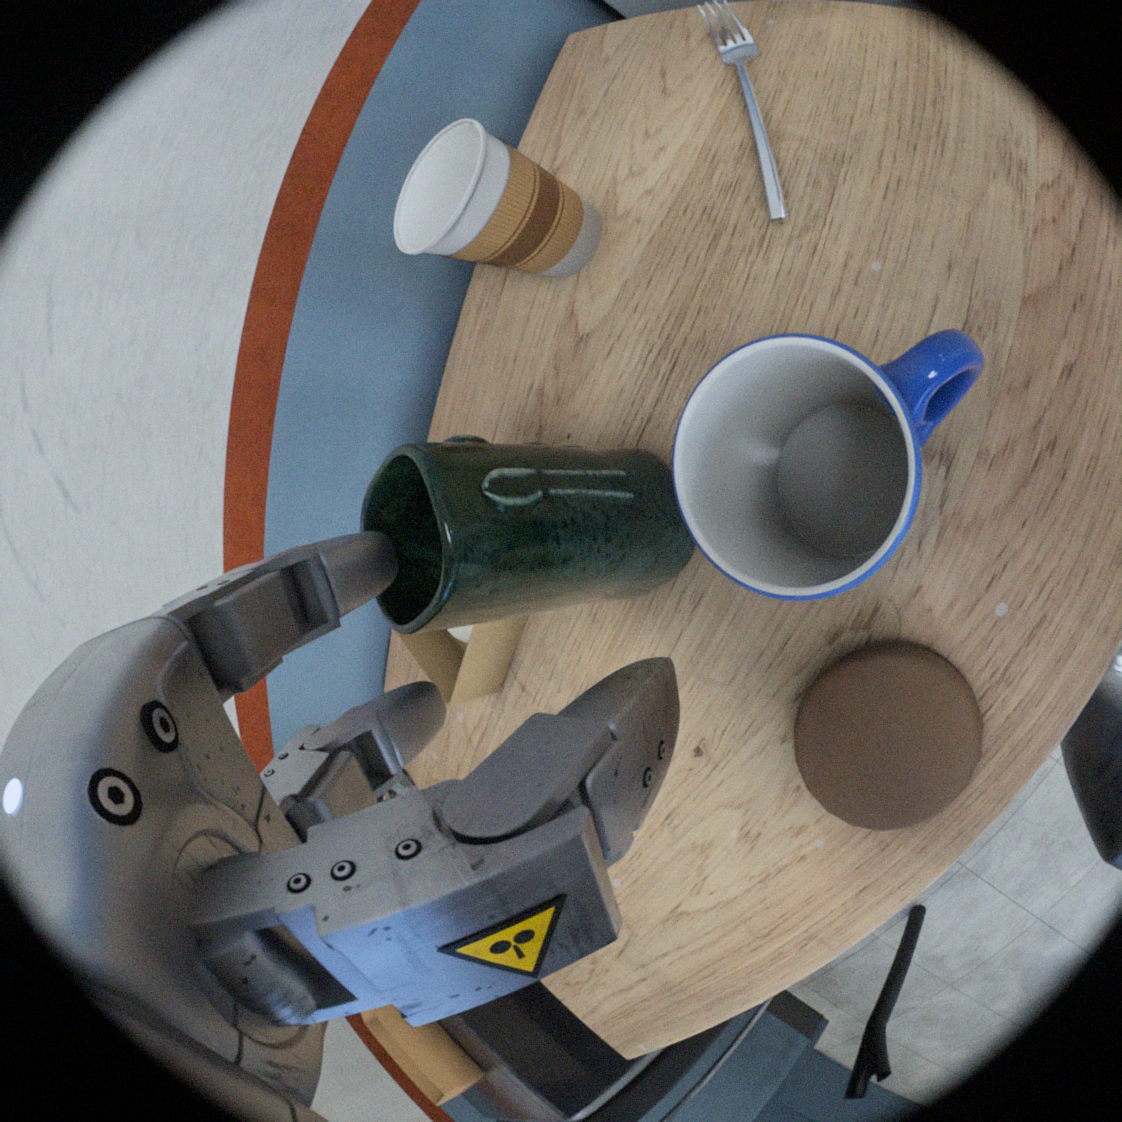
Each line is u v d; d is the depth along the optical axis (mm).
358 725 142
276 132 213
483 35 248
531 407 340
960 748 157
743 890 251
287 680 469
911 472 109
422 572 220
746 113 198
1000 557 157
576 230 264
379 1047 617
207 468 319
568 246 271
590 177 282
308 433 371
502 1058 350
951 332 107
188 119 159
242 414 321
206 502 330
